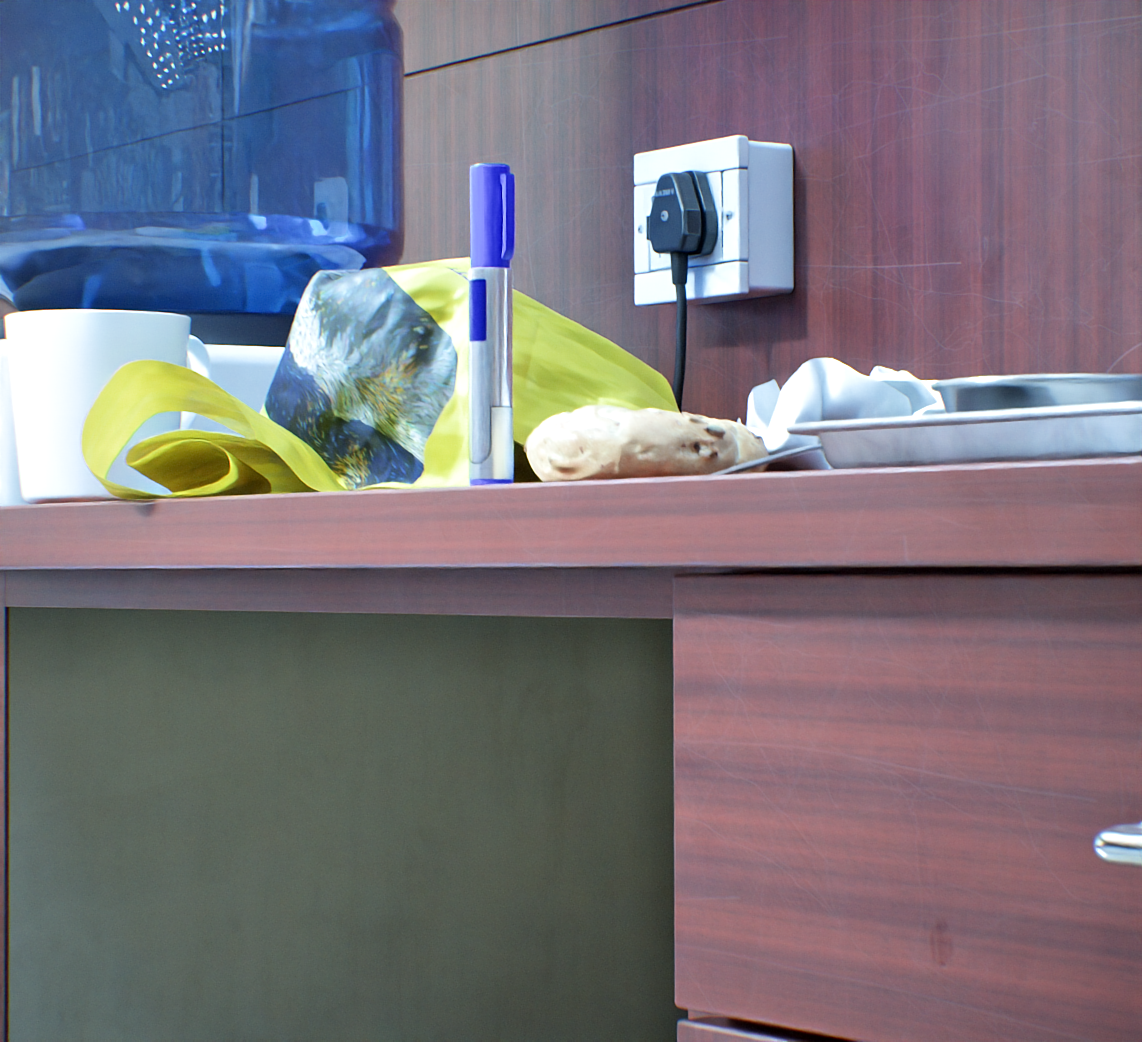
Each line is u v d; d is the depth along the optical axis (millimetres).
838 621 1053
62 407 1577
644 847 1853
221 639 1709
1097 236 1617
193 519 1390
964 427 1058
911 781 1022
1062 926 964
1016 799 981
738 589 1098
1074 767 960
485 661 1797
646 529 1111
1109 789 948
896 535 1000
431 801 1777
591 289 1988
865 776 1041
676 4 1916
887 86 1753
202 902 1701
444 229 2131
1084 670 957
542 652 1817
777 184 1814
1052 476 942
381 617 1762
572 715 1828
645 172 1870
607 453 1242
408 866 1768
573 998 1825
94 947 1667
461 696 1788
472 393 1337
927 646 1016
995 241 1680
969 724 999
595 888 1834
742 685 1096
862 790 1042
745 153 1800
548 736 1819
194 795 1699
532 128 2044
